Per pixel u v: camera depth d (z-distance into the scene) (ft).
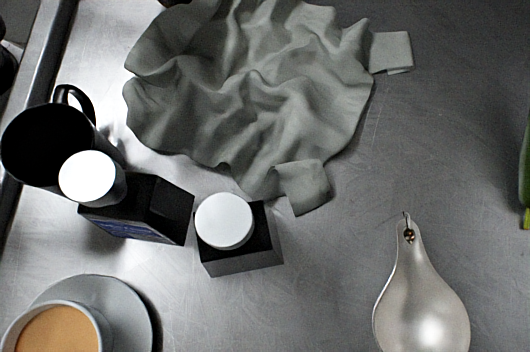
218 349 1.442
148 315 1.417
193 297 1.489
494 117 1.670
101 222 1.254
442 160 1.622
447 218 1.561
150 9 1.815
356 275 1.506
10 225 1.562
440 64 1.736
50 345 1.246
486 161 1.620
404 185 1.596
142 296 1.491
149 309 1.478
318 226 1.555
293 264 1.518
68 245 1.541
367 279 1.503
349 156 1.629
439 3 1.816
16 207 1.581
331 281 1.501
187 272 1.512
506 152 1.630
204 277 1.507
